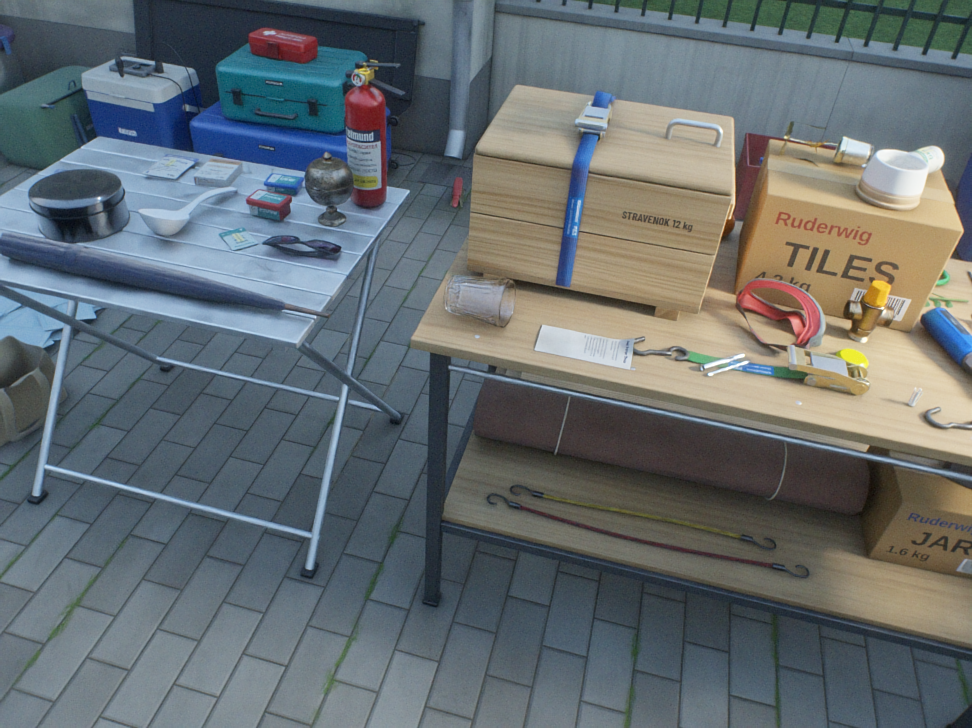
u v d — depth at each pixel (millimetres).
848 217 1218
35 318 2359
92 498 1882
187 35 3412
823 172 1310
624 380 1161
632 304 1321
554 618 1701
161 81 3016
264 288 1397
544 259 1281
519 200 1226
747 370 1196
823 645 1687
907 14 3126
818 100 3339
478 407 1621
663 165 1170
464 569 1787
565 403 1621
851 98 3300
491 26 3452
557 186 1194
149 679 1537
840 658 1665
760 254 1301
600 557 1482
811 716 1559
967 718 1493
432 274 2750
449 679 1577
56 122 3109
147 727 1464
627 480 1628
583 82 3550
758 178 1433
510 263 1302
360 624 1661
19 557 1738
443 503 1512
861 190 1240
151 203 1615
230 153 2999
